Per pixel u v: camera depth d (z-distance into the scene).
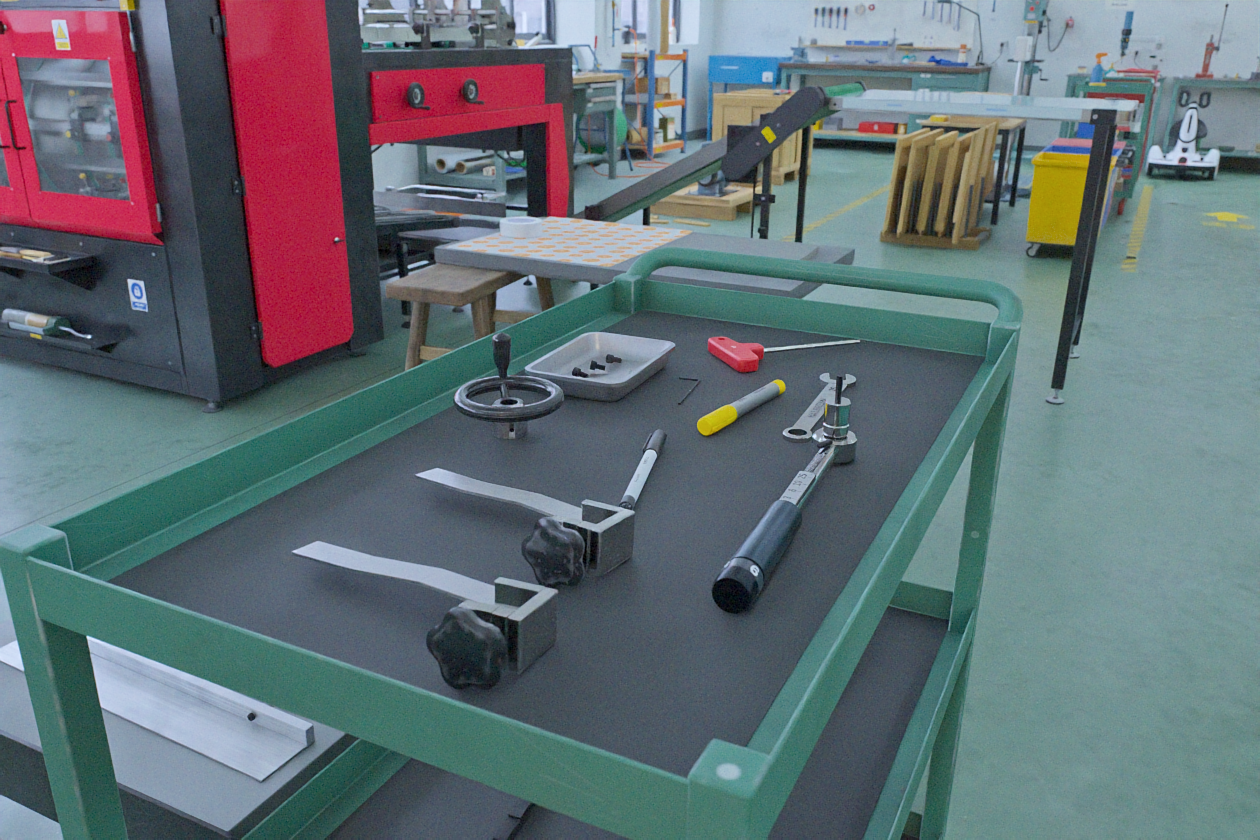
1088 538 2.574
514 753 0.495
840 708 1.134
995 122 6.222
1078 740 1.839
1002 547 2.524
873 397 1.047
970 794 1.706
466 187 7.948
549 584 0.682
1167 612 2.250
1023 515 2.692
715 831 0.452
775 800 0.482
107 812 0.721
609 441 0.928
